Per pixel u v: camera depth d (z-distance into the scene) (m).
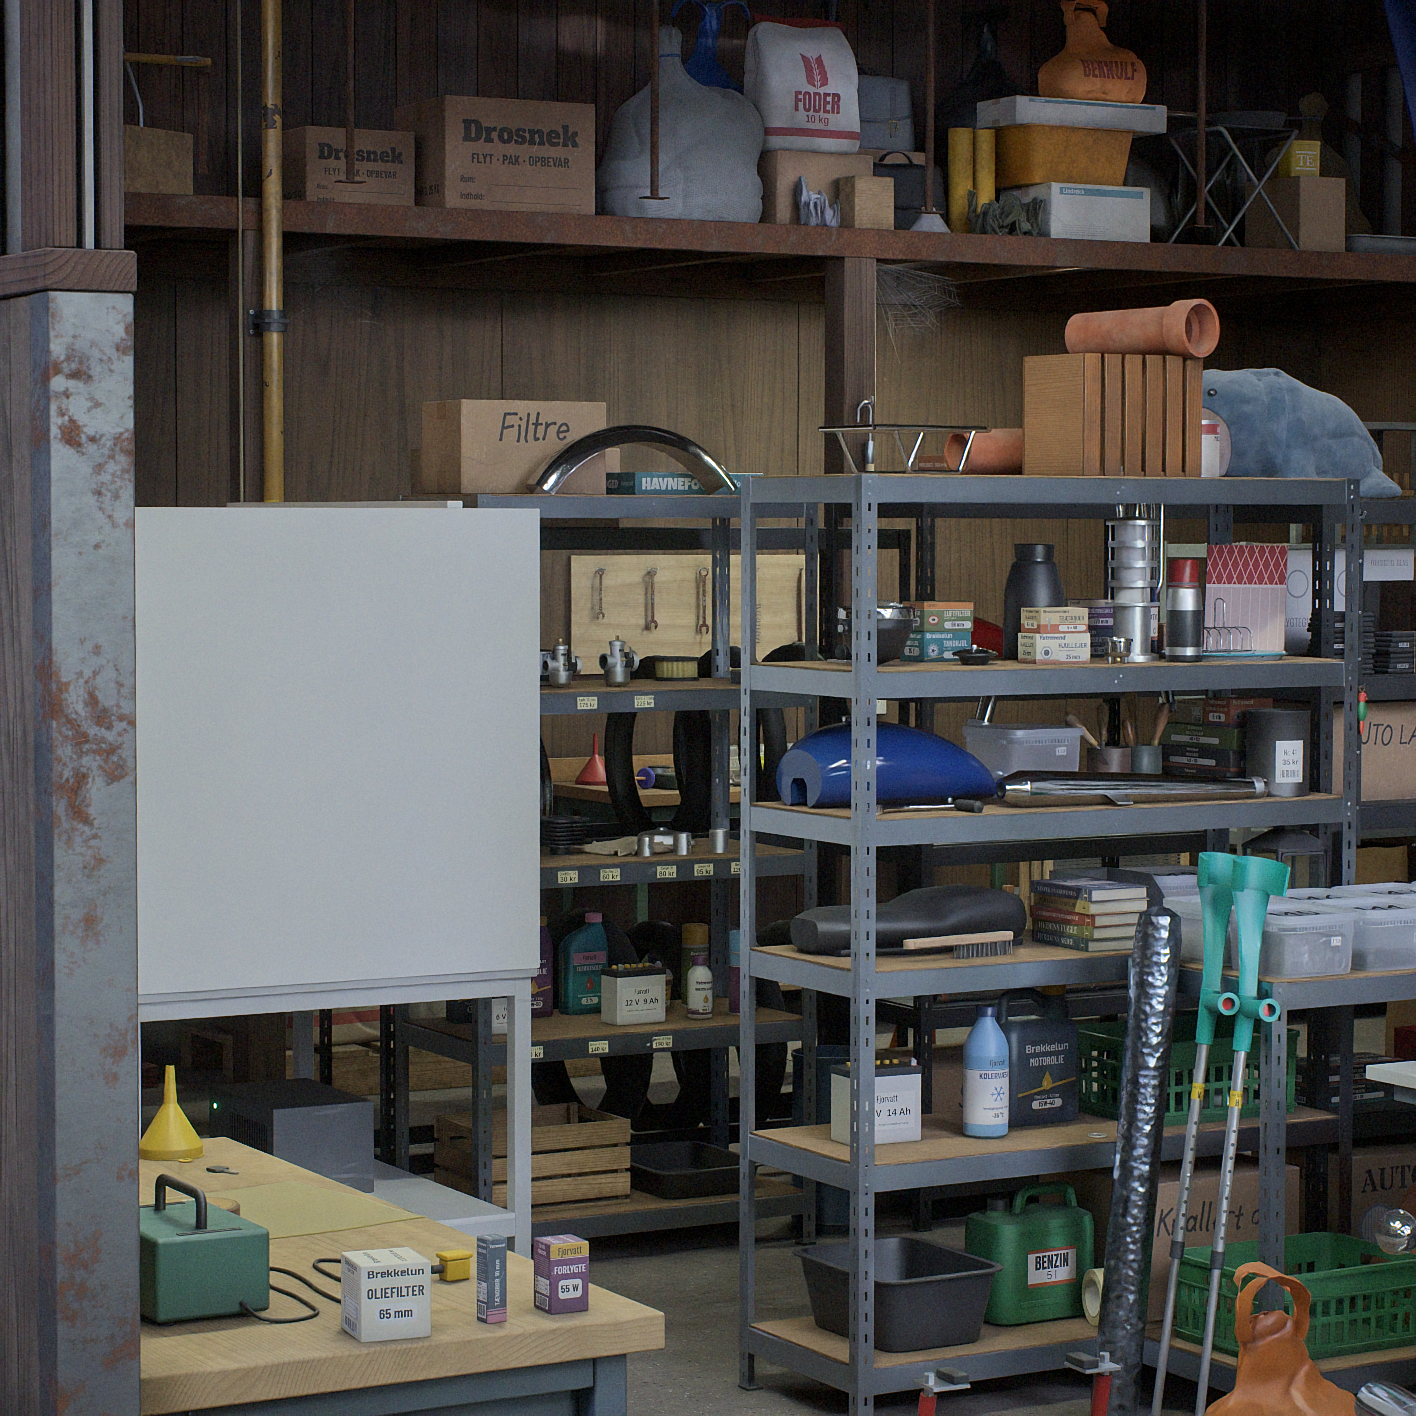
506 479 8.290
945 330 12.683
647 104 10.981
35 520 3.404
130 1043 3.432
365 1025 10.870
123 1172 3.435
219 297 11.313
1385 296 13.092
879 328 12.545
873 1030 6.740
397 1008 8.472
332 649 7.469
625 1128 8.390
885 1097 6.978
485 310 11.780
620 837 8.881
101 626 3.398
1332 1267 7.171
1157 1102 6.814
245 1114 8.002
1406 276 12.173
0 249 3.564
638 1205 8.375
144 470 11.216
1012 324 12.824
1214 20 13.209
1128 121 11.758
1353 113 13.376
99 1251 3.427
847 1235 8.675
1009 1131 7.128
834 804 6.943
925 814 6.817
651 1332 3.786
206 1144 4.804
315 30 11.435
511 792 7.691
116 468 3.398
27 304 3.420
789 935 9.320
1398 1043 8.141
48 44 3.361
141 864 7.283
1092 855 8.923
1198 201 11.747
